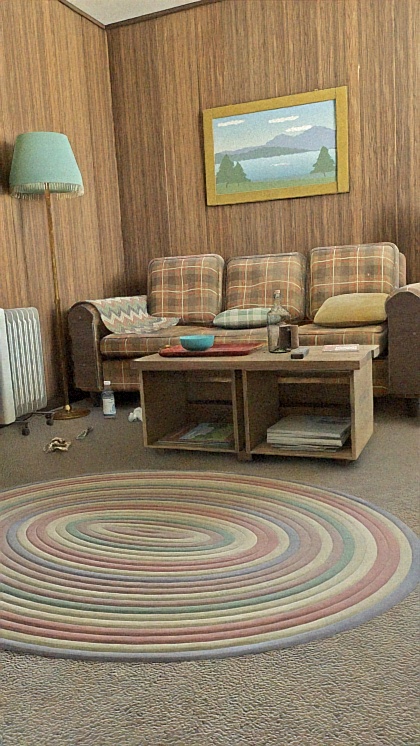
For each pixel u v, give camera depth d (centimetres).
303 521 175.5
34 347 316.4
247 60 380.1
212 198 400.0
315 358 222.8
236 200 393.8
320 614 127.1
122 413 341.1
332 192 369.5
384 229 363.4
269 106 376.6
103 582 146.4
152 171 416.6
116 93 418.3
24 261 341.7
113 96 419.5
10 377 296.3
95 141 405.0
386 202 360.7
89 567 154.6
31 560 161.1
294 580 141.9
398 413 302.4
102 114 412.6
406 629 121.1
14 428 319.7
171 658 115.5
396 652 114.0
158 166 414.3
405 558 149.4
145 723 99.4
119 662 115.9
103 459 252.6
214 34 385.7
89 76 398.7
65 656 118.3
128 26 407.6
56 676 112.9
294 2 364.0
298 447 233.7
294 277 357.7
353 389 216.8
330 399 260.7
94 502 201.7
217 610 131.7
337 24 356.5
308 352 236.1
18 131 337.1
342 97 359.1
